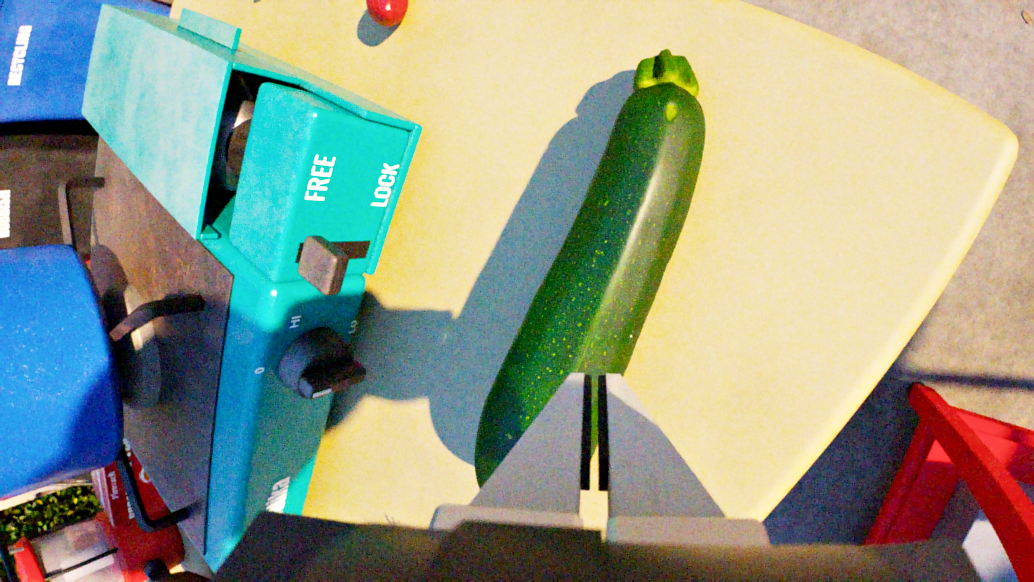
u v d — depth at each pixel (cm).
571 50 19.0
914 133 13.5
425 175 23.8
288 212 18.4
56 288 20.8
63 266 21.9
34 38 92.0
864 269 15.1
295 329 22.2
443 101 22.6
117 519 44.1
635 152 14.9
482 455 18.8
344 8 24.9
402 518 29.1
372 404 28.7
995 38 53.7
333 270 19.0
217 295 21.9
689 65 16.0
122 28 22.6
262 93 18.2
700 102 16.9
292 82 19.8
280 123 17.8
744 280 17.2
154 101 20.8
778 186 16.1
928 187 13.6
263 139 18.5
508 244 22.0
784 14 70.5
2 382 17.3
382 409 28.3
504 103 21.0
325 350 22.5
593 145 19.3
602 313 15.8
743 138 16.4
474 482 25.5
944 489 57.5
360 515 31.3
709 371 18.4
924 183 13.6
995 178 12.4
